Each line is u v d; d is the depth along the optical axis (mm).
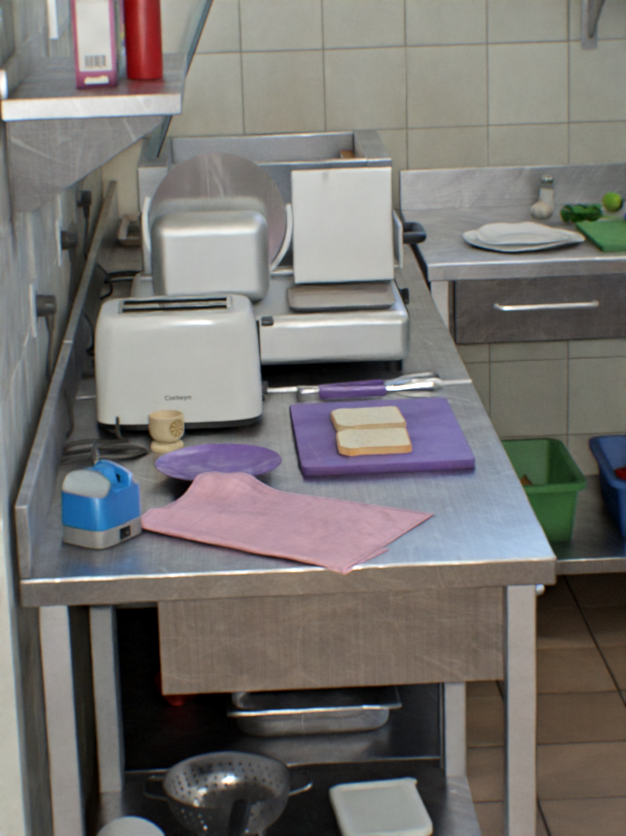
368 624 2809
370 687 4128
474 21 5178
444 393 3549
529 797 2844
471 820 3579
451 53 5197
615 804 4046
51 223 3680
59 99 2883
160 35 3054
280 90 5202
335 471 3115
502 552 2765
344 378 3666
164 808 3659
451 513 2928
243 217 3719
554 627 4945
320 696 4104
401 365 3707
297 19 5158
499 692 4588
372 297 3767
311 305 3719
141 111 2892
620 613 5020
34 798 2993
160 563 2763
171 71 3160
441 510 2942
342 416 3330
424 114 5234
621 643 4834
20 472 2984
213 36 5160
